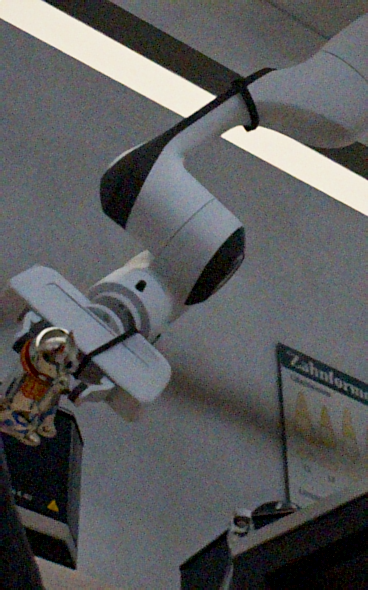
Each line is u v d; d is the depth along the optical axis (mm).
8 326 2952
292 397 3354
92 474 2853
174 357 3205
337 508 1271
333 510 1272
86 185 3373
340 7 4034
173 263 1759
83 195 3345
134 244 3353
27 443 1588
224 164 3770
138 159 1739
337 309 3694
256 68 4069
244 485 3100
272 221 3749
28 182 3254
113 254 3286
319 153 2637
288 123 1794
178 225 1723
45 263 3131
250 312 3467
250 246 3626
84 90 3588
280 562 1276
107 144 3515
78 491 2246
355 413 3463
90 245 3256
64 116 3477
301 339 3527
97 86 3631
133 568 2775
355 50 1799
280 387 3369
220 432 3152
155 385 1635
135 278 1725
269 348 3430
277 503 2590
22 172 3262
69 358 1571
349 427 3417
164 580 2805
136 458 2952
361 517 1249
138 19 2525
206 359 3267
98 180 3411
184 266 1728
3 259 3059
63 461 2209
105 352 1637
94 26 2431
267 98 1786
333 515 1269
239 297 3476
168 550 2857
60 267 3152
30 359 1568
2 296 1648
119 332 1670
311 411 3366
